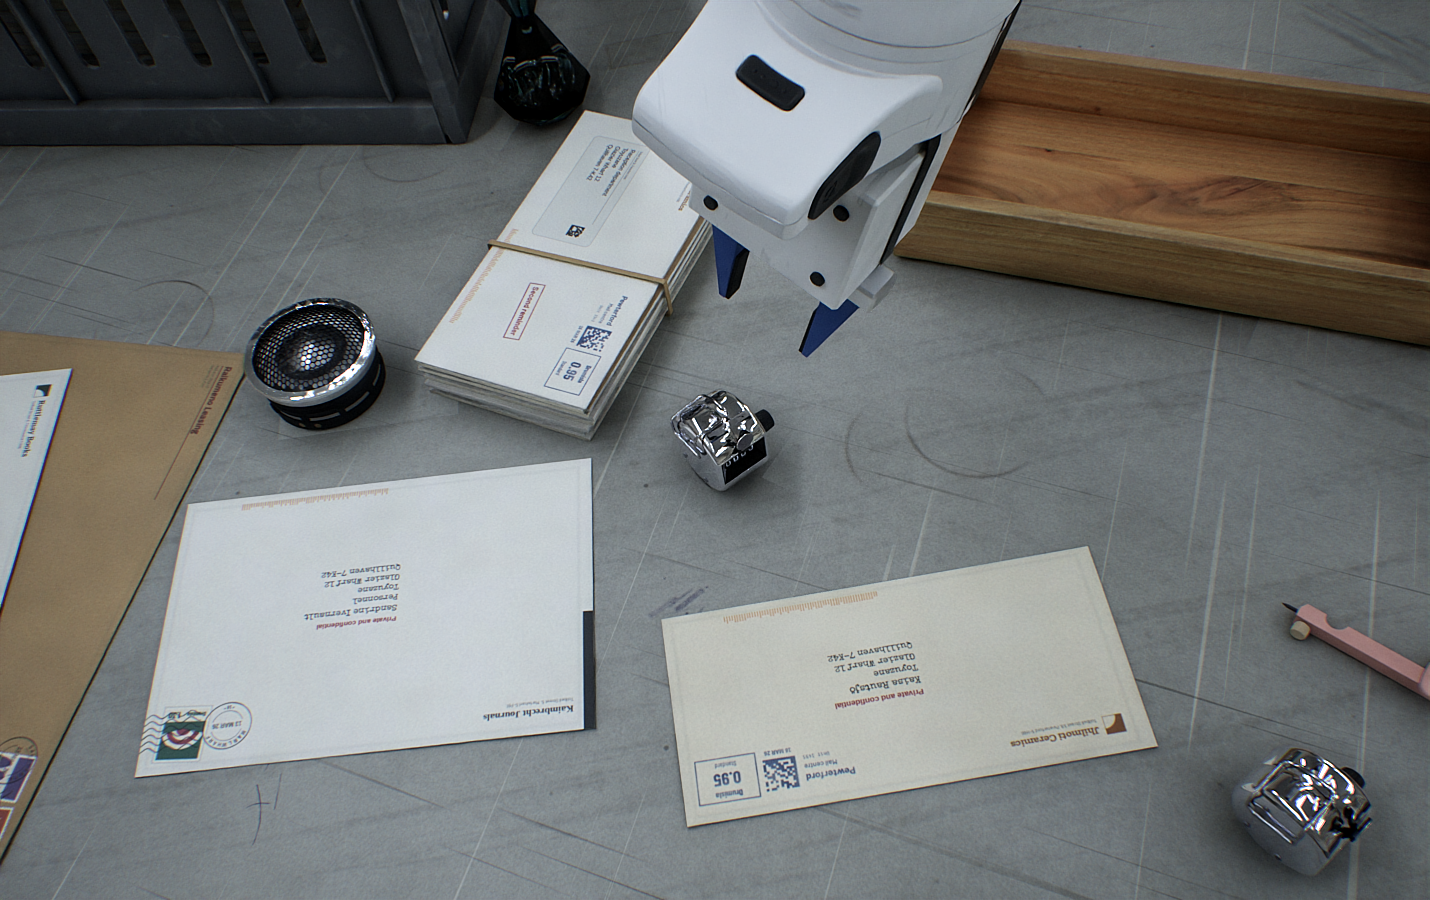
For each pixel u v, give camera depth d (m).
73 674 0.689
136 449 0.771
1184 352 0.740
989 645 0.648
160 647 0.693
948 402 0.736
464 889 0.606
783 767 0.623
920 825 0.603
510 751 0.643
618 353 0.746
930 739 0.624
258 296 0.835
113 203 0.898
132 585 0.718
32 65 0.894
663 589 0.686
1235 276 0.724
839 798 0.612
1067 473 0.702
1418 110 0.765
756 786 0.619
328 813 0.634
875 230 0.478
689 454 0.711
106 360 0.813
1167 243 0.721
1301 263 0.702
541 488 0.728
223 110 0.893
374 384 0.770
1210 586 0.657
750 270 0.807
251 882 0.618
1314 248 0.760
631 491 0.723
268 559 0.718
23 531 0.745
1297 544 0.665
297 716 0.662
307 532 0.726
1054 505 0.692
